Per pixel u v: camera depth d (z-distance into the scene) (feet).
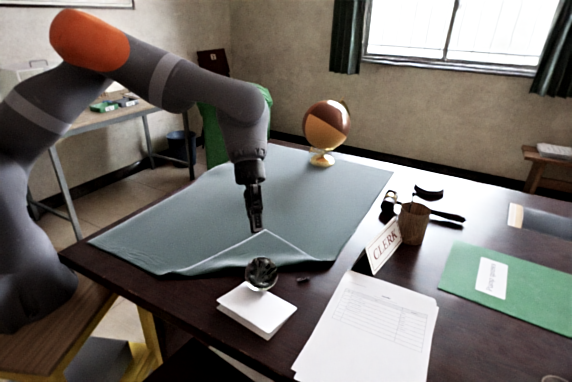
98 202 8.606
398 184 4.397
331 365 2.062
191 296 2.600
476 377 2.082
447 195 4.167
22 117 2.519
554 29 7.830
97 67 2.513
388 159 11.287
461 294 2.686
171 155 10.489
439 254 3.138
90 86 2.813
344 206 3.858
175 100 2.637
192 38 10.800
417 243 3.248
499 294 2.694
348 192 4.159
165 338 4.098
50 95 2.574
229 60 12.603
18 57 6.929
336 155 5.223
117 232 3.290
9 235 2.673
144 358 4.300
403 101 10.355
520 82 8.789
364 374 2.018
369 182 4.420
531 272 2.941
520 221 3.682
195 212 3.659
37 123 2.569
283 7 10.977
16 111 2.507
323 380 1.976
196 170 10.449
